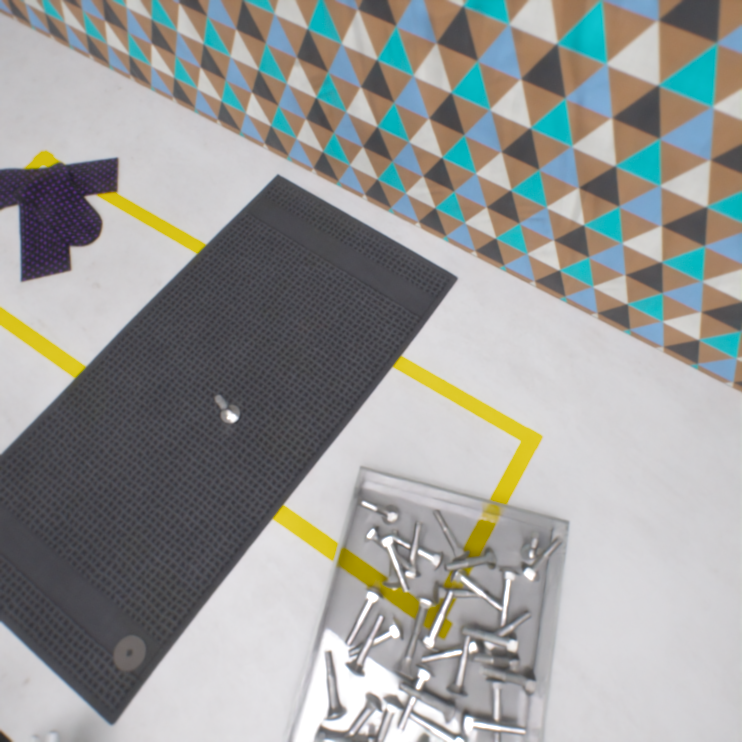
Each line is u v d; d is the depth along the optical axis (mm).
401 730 576
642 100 517
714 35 443
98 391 749
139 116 961
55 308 804
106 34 926
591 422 744
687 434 739
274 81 784
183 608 641
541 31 517
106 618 636
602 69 514
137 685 609
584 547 678
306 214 876
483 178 710
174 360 770
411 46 610
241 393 751
